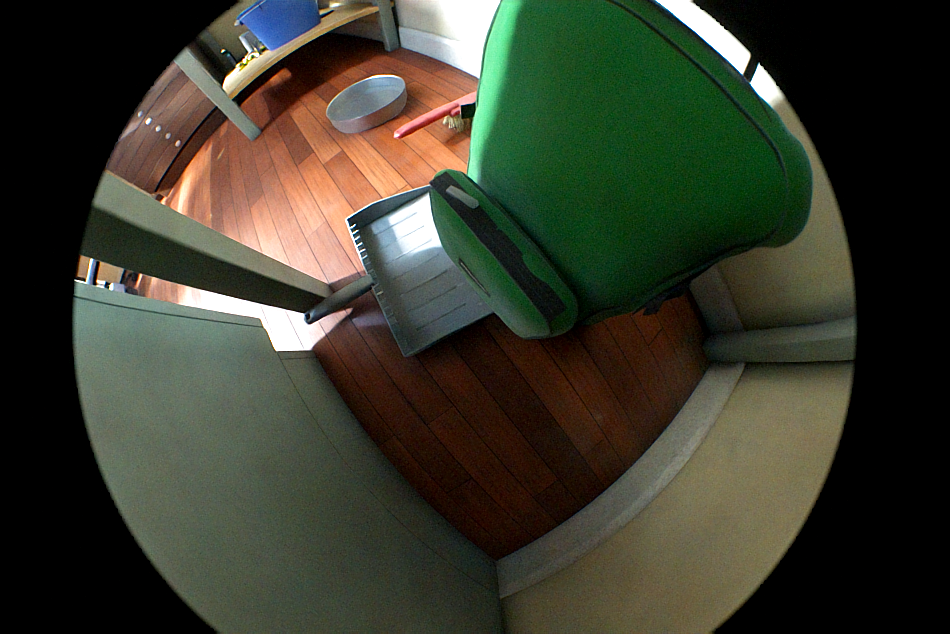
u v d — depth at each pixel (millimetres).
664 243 112
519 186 185
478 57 365
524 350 380
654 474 292
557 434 367
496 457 367
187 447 86
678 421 343
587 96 81
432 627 123
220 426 134
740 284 248
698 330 373
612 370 374
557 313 185
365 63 465
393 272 391
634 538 217
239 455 136
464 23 279
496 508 358
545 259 199
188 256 107
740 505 103
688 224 86
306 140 433
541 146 136
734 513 103
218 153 463
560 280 195
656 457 322
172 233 82
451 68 445
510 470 364
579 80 75
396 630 98
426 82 439
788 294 136
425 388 379
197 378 133
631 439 361
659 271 139
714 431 250
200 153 483
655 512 231
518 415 372
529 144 143
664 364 371
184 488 61
